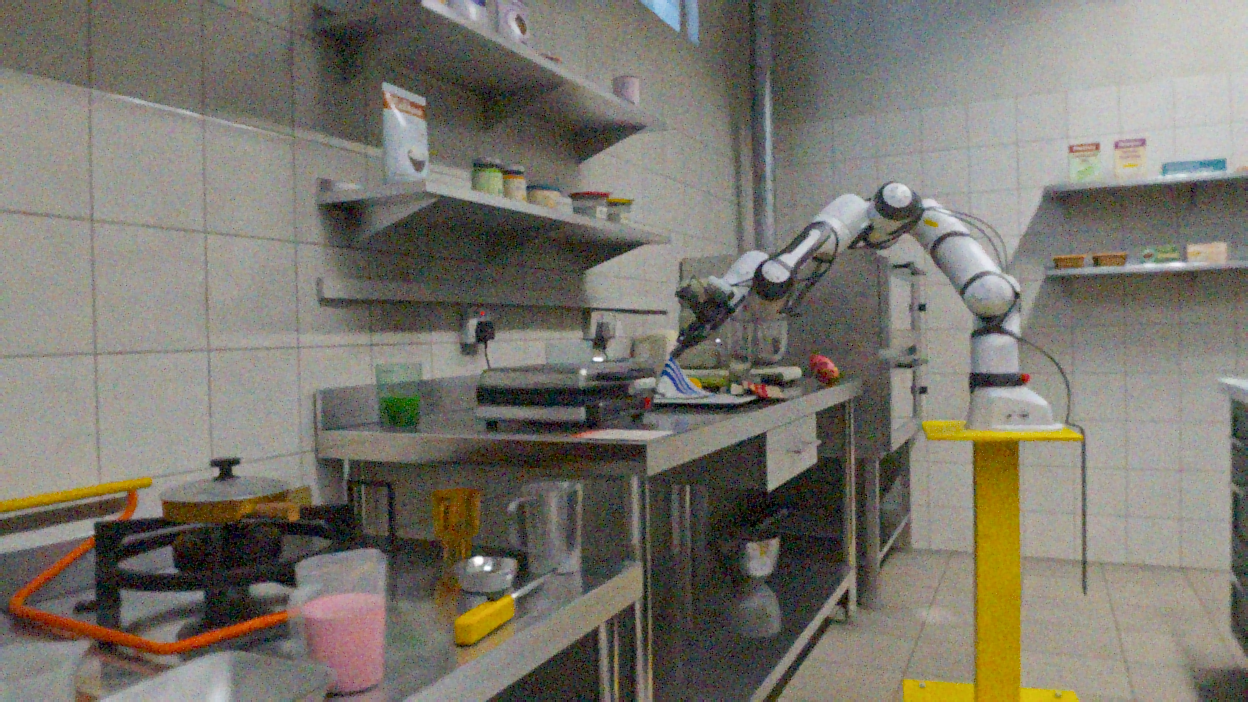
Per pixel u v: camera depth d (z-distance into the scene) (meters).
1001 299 2.033
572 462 1.417
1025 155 3.704
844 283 3.092
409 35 1.673
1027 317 3.716
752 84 3.922
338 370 1.730
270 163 1.582
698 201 3.571
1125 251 3.546
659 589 2.740
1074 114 3.617
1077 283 3.628
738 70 4.081
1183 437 3.468
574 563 1.283
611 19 2.868
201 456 1.440
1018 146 3.715
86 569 1.233
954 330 3.848
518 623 1.057
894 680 2.460
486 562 1.259
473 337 2.090
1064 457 3.664
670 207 3.300
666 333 2.624
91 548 1.222
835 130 4.057
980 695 2.123
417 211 1.813
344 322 1.748
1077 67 3.606
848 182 4.036
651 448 1.368
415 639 1.006
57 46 1.227
